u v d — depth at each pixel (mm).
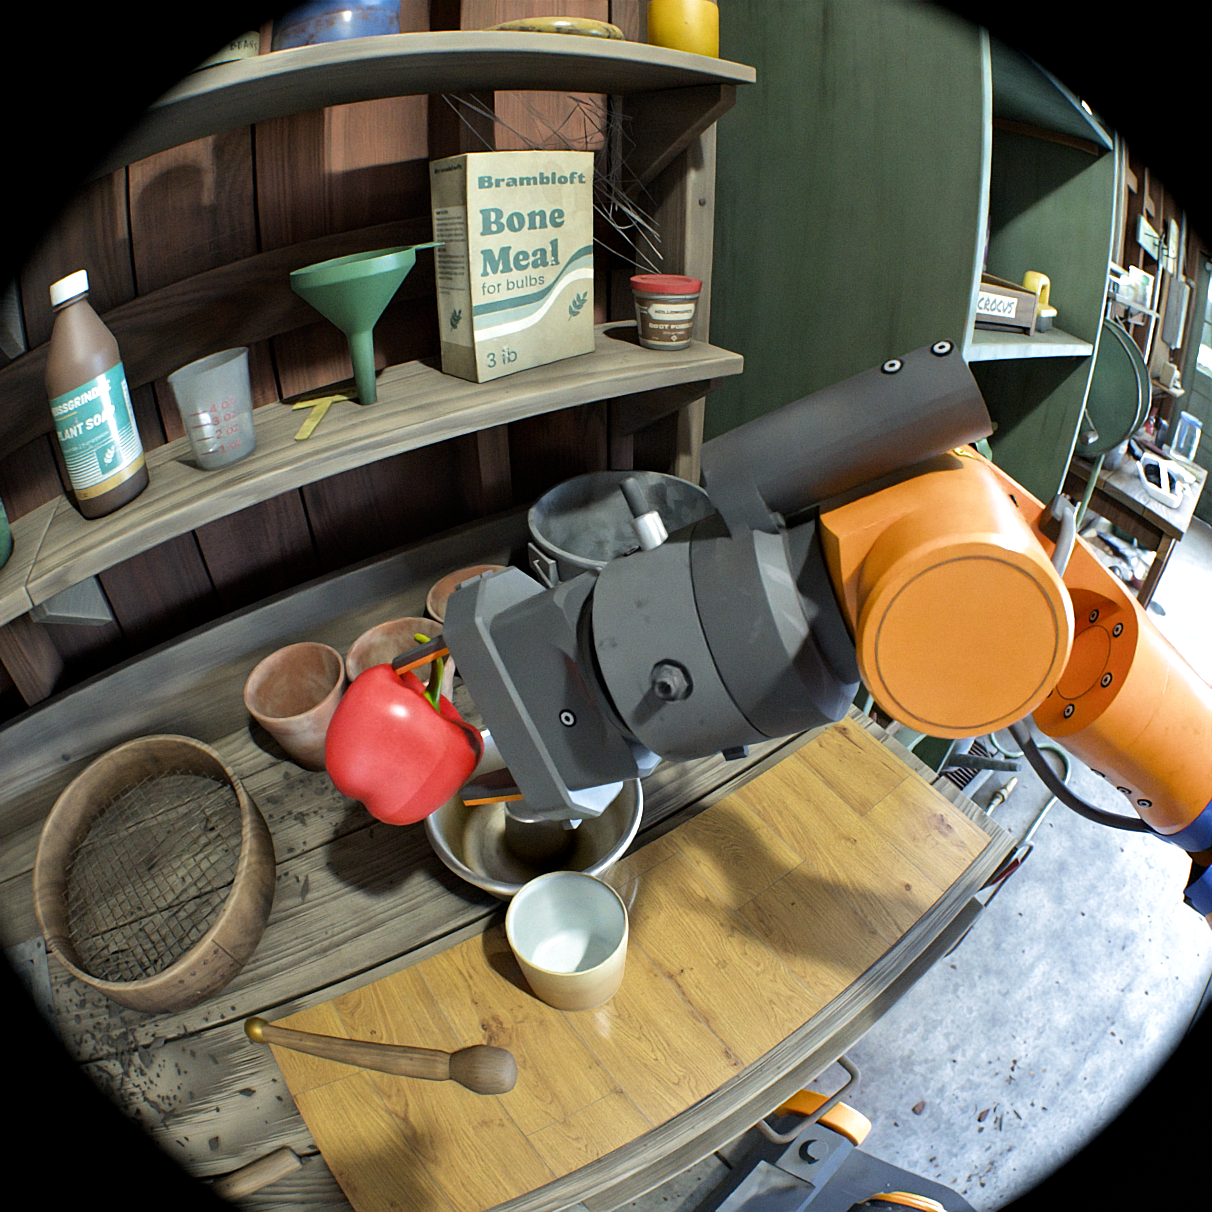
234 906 414
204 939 380
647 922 488
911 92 351
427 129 491
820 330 586
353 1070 364
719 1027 412
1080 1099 798
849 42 360
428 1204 280
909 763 617
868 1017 441
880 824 556
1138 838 1356
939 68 312
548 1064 388
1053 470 851
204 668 573
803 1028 409
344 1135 316
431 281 568
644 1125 348
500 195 406
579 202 459
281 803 565
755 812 574
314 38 228
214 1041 357
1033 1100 844
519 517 724
